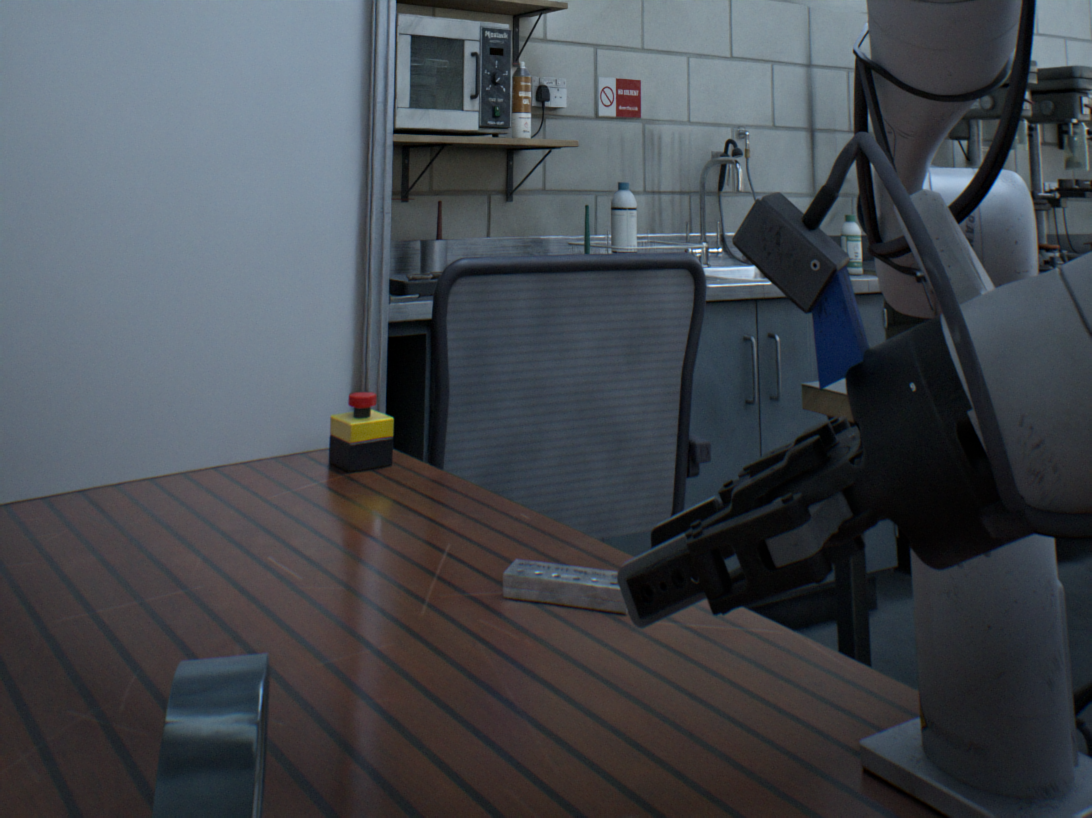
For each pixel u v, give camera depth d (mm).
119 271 1491
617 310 1960
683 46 4186
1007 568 738
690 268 2019
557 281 1900
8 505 1388
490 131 3305
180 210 1544
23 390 1414
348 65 1713
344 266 1678
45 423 1425
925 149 721
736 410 3370
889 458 444
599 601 1036
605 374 1955
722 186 4184
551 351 1902
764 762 782
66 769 776
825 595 3584
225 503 1372
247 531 1263
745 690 887
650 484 2011
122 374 1482
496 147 3602
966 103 693
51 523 1311
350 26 1721
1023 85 647
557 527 1274
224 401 1556
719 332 3365
